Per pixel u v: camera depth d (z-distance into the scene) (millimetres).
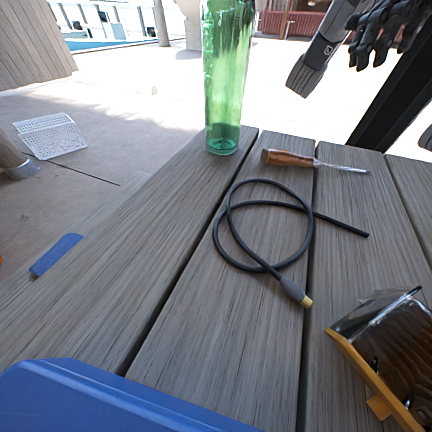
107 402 96
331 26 389
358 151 388
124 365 149
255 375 141
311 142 408
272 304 176
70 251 207
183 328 161
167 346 152
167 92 2722
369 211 267
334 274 199
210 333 159
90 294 177
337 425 125
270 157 319
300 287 188
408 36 201
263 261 193
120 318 164
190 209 258
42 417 92
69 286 181
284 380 140
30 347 148
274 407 130
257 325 164
